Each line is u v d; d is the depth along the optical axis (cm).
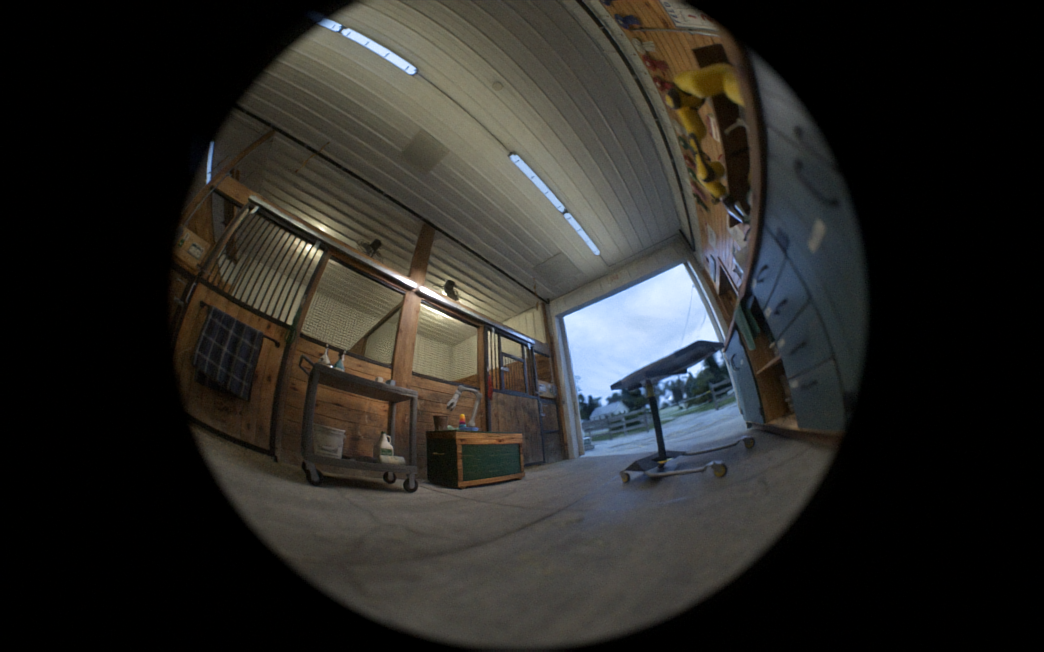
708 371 3716.1
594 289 530.8
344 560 25.5
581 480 171.2
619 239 434.6
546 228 406.3
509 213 374.4
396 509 86.8
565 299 572.4
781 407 86.4
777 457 49.3
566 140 270.8
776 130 21.5
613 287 499.0
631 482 124.4
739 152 86.8
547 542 56.4
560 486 158.8
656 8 40.9
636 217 387.6
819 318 31.6
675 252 431.0
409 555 40.6
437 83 188.8
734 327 132.2
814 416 33.0
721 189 82.9
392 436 178.2
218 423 64.4
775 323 65.1
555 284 537.9
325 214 313.4
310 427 101.0
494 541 59.5
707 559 19.4
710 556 19.9
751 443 85.7
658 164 293.7
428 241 362.8
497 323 423.4
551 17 122.3
